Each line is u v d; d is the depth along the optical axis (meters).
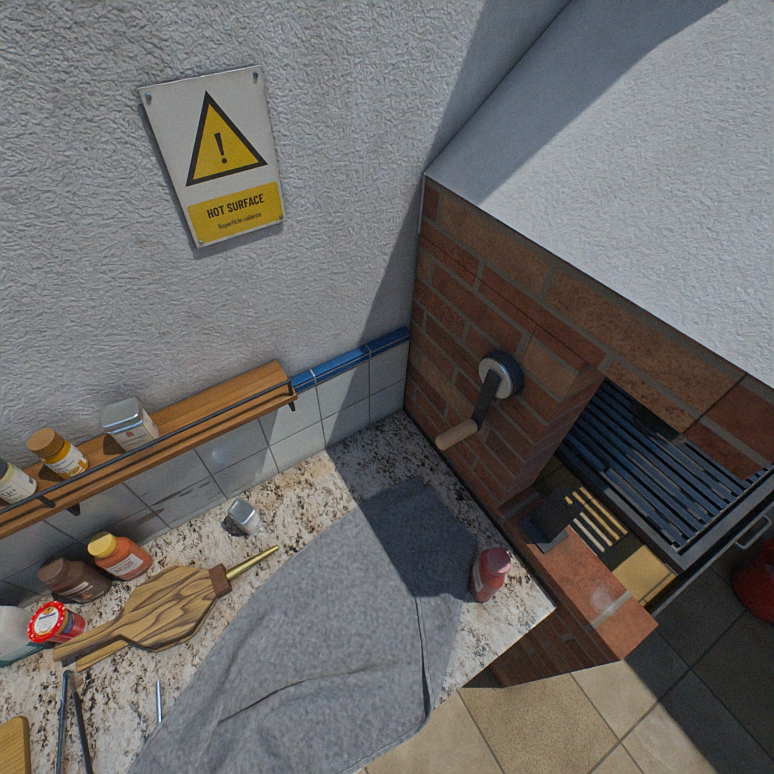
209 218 0.588
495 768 1.346
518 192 0.611
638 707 1.430
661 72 0.541
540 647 1.067
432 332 0.927
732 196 0.455
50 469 0.703
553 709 1.437
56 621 0.816
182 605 0.871
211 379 0.800
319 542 0.994
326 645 0.855
